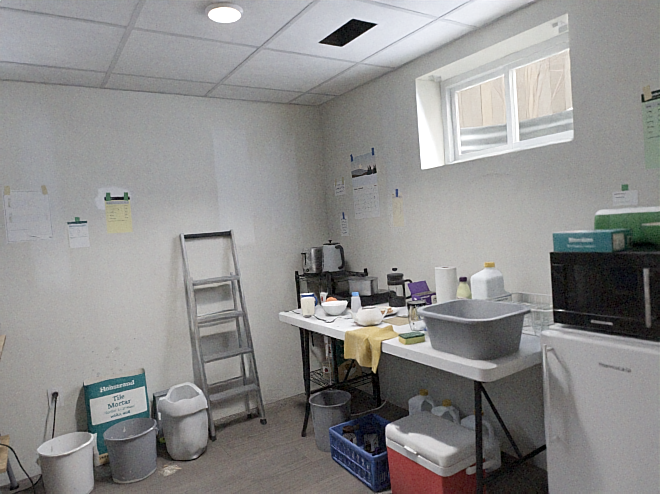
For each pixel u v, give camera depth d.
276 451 2.589
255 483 2.281
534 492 2.034
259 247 3.265
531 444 2.249
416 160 2.717
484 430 2.273
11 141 2.473
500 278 2.107
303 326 2.498
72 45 2.091
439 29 2.240
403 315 2.411
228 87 2.889
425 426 2.007
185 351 2.981
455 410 2.429
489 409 2.443
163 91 2.866
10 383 2.472
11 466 2.474
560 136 2.196
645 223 1.501
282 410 3.157
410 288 2.596
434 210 2.635
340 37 2.363
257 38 2.176
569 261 1.507
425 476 1.848
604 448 1.405
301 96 3.223
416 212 2.758
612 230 1.433
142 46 2.163
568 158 1.964
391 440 2.008
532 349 1.671
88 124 2.674
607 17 1.785
